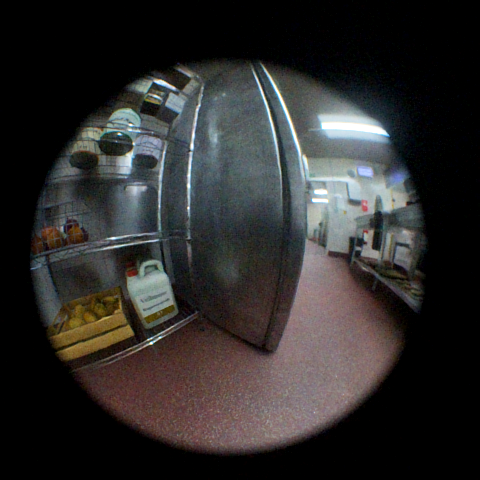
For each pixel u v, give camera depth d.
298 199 0.228
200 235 0.488
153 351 0.354
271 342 0.360
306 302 0.731
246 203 0.322
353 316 0.425
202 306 0.615
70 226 0.129
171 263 0.793
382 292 0.467
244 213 0.334
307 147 1.463
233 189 0.337
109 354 0.222
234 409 0.150
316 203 5.899
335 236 2.029
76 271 0.243
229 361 0.365
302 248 0.252
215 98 0.228
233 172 0.320
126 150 0.214
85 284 0.290
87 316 0.174
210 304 0.555
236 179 0.321
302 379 0.216
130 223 0.290
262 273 0.339
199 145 0.382
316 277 1.147
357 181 1.220
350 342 0.270
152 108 0.175
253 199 0.305
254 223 0.322
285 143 0.192
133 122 0.130
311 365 0.263
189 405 0.151
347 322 0.406
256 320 0.388
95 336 0.156
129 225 0.289
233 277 0.416
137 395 0.118
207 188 0.407
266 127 0.198
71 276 0.213
